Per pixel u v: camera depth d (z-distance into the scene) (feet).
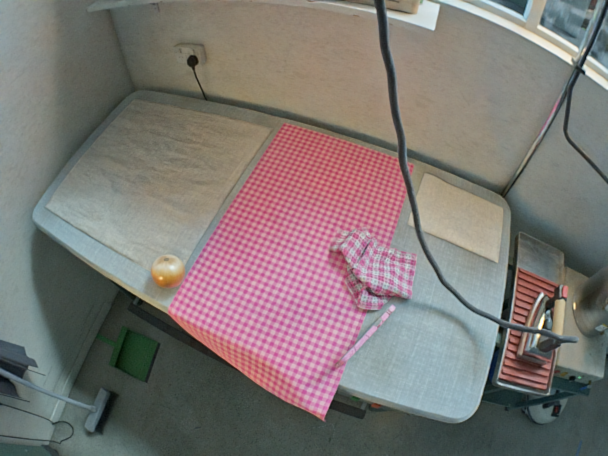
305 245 2.785
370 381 2.249
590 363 2.460
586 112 1.915
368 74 2.856
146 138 3.446
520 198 3.157
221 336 2.422
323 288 2.606
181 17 2.939
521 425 4.273
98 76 3.488
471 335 2.383
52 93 2.883
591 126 1.976
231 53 3.217
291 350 2.371
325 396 2.193
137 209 2.973
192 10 2.823
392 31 2.364
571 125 2.122
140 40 3.391
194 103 3.718
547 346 2.054
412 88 2.775
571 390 2.658
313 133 3.415
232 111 3.614
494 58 2.102
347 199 3.005
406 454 4.284
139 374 4.914
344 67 2.896
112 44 3.419
